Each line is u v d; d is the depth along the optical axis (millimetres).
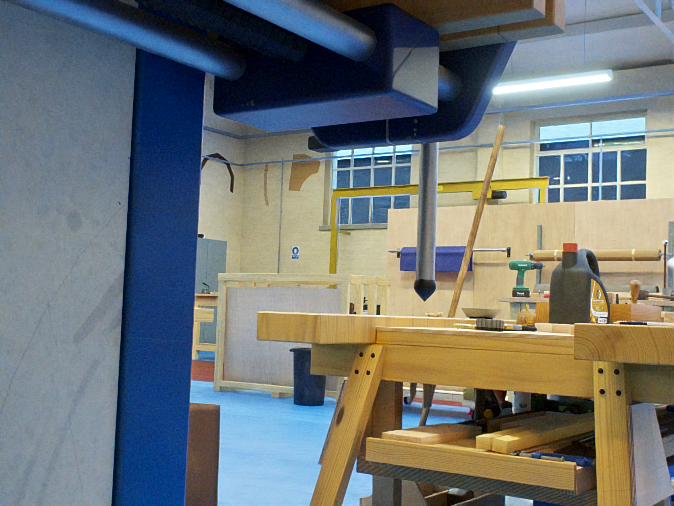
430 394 3149
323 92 482
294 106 497
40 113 469
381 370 2367
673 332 1728
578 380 2075
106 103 505
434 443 2269
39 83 468
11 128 454
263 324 2284
